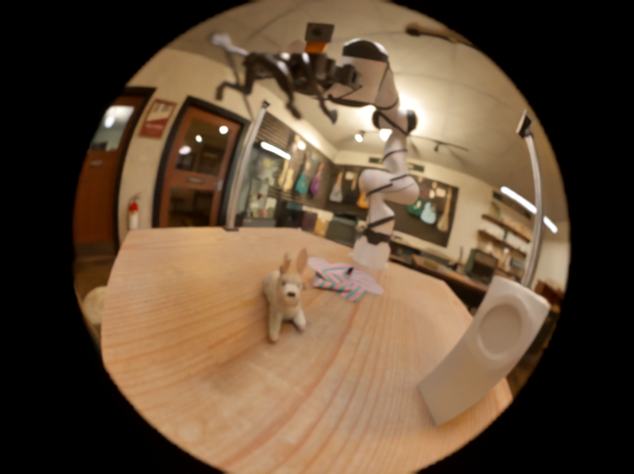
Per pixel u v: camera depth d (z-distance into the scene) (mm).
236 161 1783
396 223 3224
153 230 277
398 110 388
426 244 2876
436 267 878
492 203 1816
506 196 1502
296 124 2388
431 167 2639
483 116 576
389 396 85
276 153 2066
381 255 537
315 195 3744
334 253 615
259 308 192
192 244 308
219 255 309
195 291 167
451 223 2504
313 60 95
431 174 2666
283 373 105
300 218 3103
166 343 70
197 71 511
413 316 250
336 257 563
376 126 492
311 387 95
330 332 181
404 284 432
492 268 757
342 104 231
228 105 1241
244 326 149
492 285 64
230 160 1750
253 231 630
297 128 2455
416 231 2990
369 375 116
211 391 56
